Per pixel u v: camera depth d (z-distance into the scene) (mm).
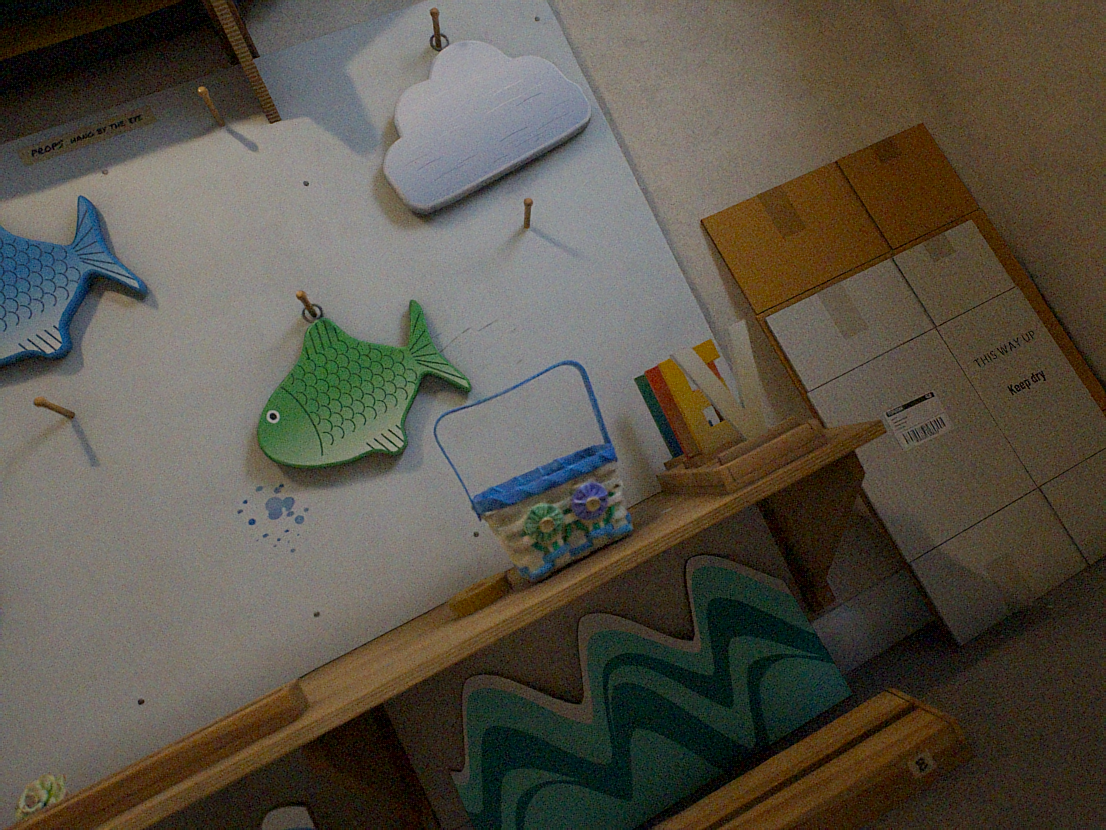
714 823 817
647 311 1095
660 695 1015
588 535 809
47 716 907
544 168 1093
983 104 1187
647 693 1016
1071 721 774
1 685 902
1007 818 688
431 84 1049
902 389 1107
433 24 1040
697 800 958
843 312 1128
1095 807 653
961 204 1207
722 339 1143
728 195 1172
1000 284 1168
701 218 1160
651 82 1172
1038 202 1175
